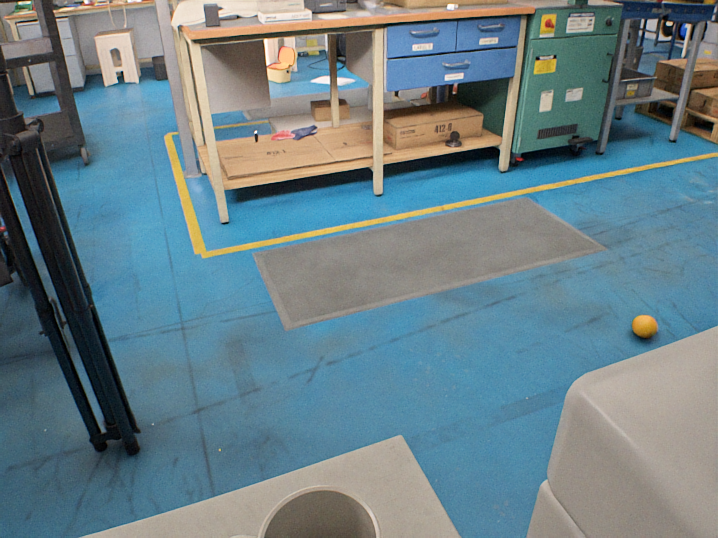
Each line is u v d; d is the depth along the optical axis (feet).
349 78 16.293
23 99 15.335
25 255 3.717
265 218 8.583
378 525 1.151
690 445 0.915
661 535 0.898
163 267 7.385
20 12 14.624
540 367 5.623
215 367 5.694
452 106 10.277
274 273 7.191
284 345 5.971
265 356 5.824
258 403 5.255
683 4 9.665
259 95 10.433
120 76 17.183
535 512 1.291
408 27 7.899
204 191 9.488
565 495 1.154
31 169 3.330
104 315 6.488
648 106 12.761
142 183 9.825
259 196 9.286
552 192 9.239
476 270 7.181
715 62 12.373
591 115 9.911
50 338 4.050
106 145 11.612
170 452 4.780
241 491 1.576
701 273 7.067
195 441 4.881
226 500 1.552
